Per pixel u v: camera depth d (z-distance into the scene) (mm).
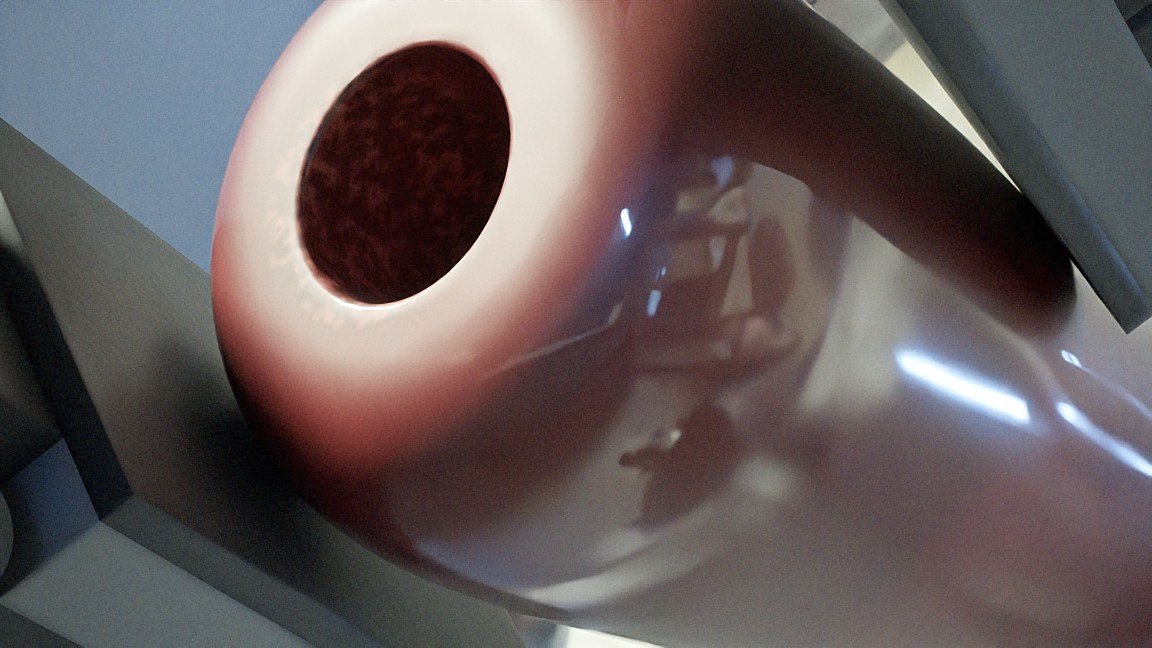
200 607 103
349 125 110
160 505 98
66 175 114
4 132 110
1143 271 115
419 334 102
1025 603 125
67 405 99
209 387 113
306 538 111
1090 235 111
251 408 109
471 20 106
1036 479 119
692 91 101
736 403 102
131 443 99
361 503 106
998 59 99
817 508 108
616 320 99
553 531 103
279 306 108
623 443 101
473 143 114
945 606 120
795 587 112
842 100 106
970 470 114
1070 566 125
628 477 102
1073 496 122
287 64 112
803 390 104
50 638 107
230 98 599
